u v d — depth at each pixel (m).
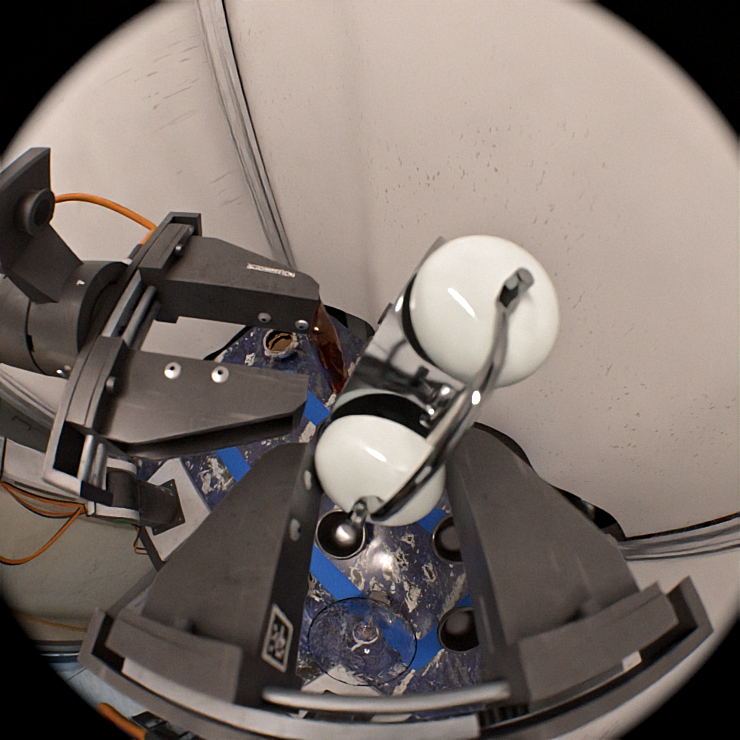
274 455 0.095
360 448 0.090
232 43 0.190
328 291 0.609
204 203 0.401
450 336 0.077
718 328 0.107
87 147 0.174
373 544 0.413
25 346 0.063
